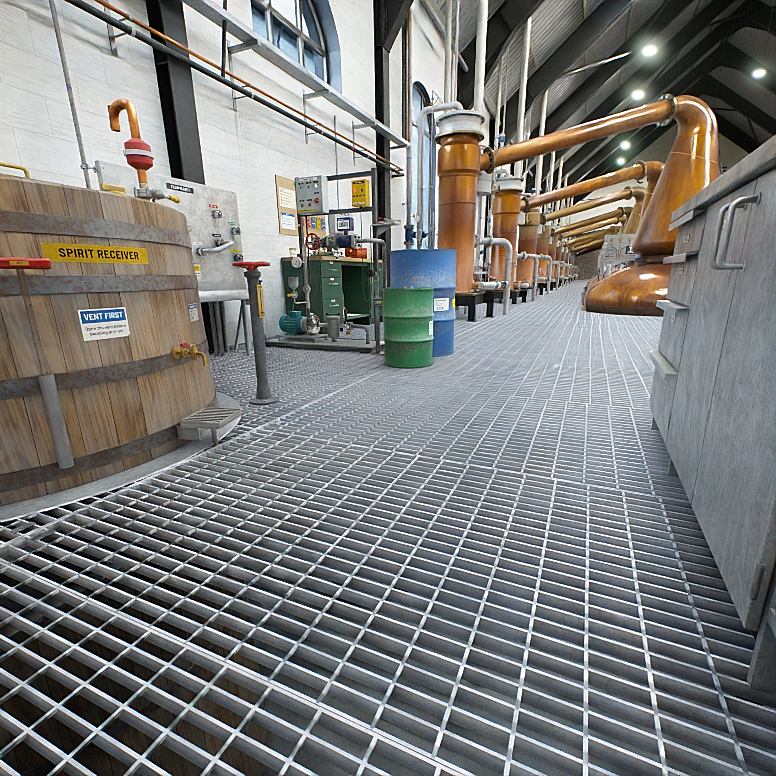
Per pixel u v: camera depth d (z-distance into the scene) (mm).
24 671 1460
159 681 1776
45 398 1304
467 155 6032
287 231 5087
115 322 1492
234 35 3885
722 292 1033
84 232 1386
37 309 1316
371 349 3908
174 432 1742
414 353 3208
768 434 705
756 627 714
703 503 998
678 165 6917
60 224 1331
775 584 678
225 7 3629
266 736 2729
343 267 6066
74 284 1376
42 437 1371
